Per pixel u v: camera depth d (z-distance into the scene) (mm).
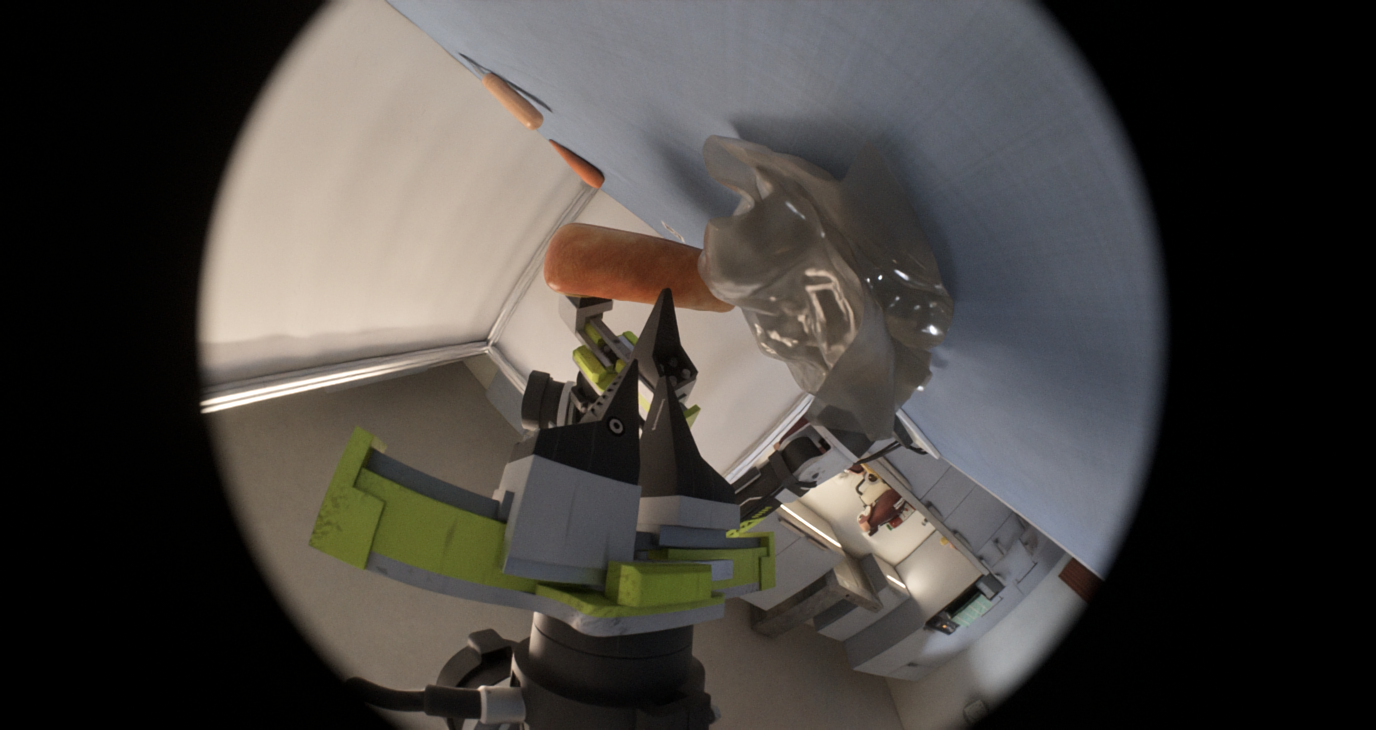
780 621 1408
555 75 142
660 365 193
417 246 417
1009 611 852
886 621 1221
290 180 135
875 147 55
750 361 767
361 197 255
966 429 143
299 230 181
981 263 52
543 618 53
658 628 53
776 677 1089
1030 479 90
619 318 801
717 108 88
